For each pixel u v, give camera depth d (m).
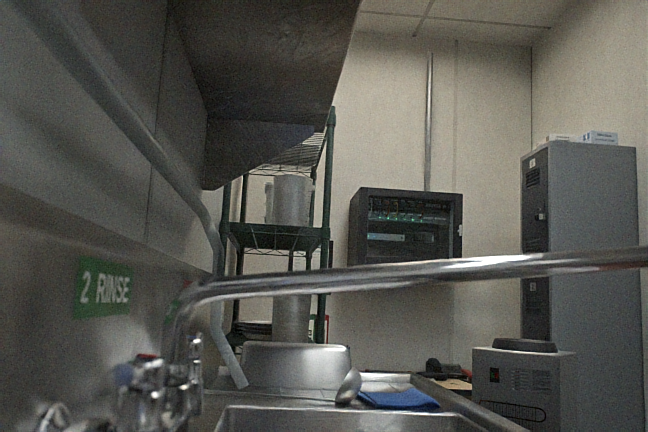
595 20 2.883
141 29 0.757
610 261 0.512
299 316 1.846
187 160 1.189
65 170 0.523
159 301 0.707
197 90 1.262
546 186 2.462
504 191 3.465
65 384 0.398
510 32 3.456
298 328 1.841
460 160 3.473
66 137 0.520
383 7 3.246
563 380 2.020
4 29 0.395
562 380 2.009
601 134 2.509
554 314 2.343
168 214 1.023
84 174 0.574
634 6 2.562
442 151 3.473
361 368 3.243
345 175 3.405
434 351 3.288
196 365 0.569
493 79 3.570
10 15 0.402
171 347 0.472
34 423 0.349
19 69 0.421
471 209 3.432
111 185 0.668
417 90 3.520
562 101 3.173
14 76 0.414
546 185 2.462
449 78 3.548
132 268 0.561
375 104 3.486
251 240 2.387
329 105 1.327
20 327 0.321
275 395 1.231
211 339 1.352
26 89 0.434
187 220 1.240
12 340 0.312
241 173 1.449
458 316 3.329
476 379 2.148
